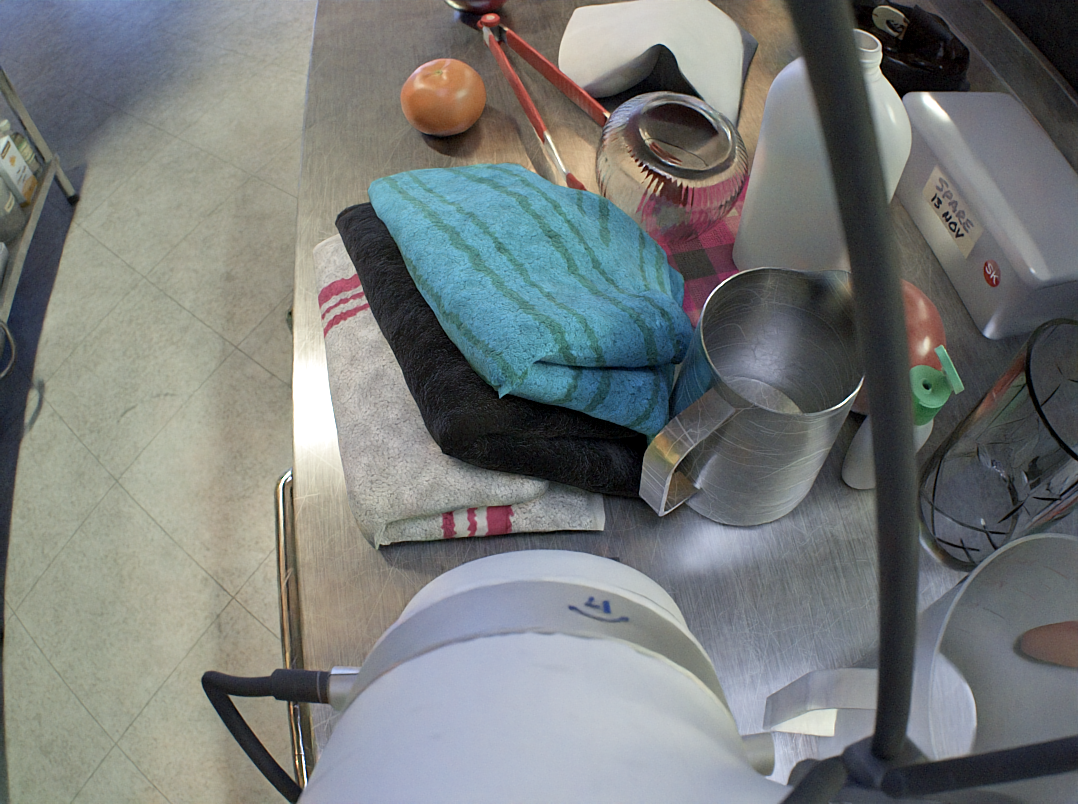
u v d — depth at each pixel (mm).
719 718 108
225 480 1418
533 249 376
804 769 97
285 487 523
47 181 1694
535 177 423
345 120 568
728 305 352
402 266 414
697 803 77
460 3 605
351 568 389
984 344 431
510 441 361
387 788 75
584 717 90
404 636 127
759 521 381
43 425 1512
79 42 2441
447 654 111
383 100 577
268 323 1598
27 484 1438
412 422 387
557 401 346
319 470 418
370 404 396
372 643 368
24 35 2621
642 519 393
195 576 1322
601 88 542
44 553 1354
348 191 525
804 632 355
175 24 2366
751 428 309
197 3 2434
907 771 81
